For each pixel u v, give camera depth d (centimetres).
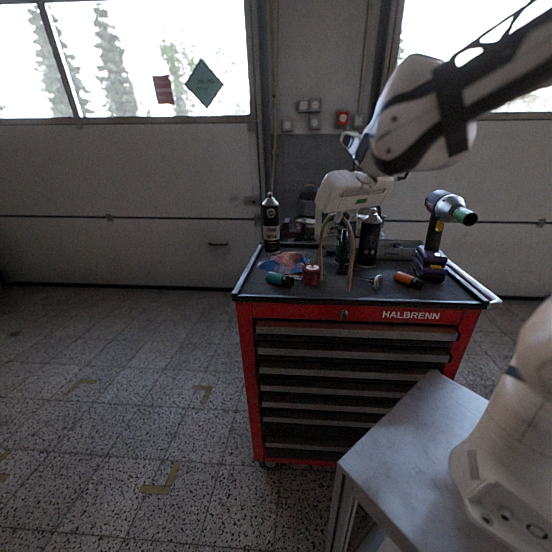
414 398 62.7
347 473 48.1
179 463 128.2
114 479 122.0
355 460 50.0
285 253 90.5
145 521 108.0
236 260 268.2
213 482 120.8
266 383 87.1
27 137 227.0
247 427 145.1
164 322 235.8
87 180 240.7
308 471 124.9
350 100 204.2
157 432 142.6
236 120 210.5
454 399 62.4
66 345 207.7
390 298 73.4
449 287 79.3
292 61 195.5
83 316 244.8
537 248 241.9
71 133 223.2
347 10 180.7
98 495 116.3
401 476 47.5
